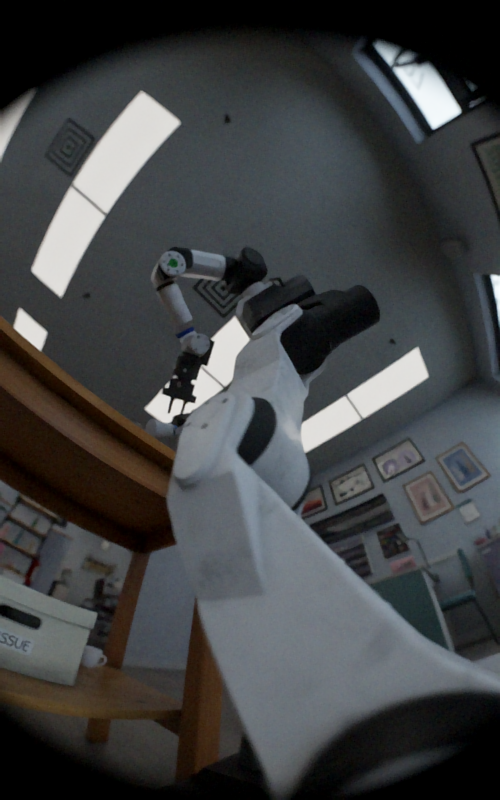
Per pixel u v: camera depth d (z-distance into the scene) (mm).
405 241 1821
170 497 198
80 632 293
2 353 329
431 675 55
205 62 810
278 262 2057
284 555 143
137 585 677
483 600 1335
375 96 868
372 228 1785
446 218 1453
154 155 1368
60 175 1323
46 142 1060
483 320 1951
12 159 1058
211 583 147
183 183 1566
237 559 147
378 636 80
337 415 3240
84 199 1529
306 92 1010
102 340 2536
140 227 1794
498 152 580
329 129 1228
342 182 1539
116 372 2825
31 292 2058
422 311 2267
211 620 129
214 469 192
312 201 1676
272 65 846
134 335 2520
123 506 684
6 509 2234
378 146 1272
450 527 2028
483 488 1979
